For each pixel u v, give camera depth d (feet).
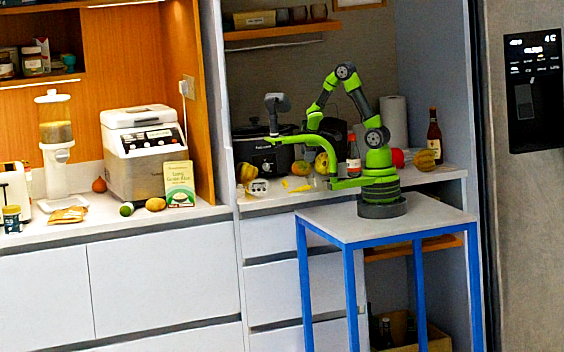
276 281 14.834
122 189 14.641
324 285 15.056
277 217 14.746
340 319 15.181
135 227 14.321
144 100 16.009
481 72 15.155
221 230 14.523
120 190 14.755
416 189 16.314
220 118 14.238
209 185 14.523
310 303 14.820
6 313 13.765
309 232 14.910
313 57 16.777
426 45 16.222
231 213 14.620
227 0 16.273
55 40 15.531
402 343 17.236
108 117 14.964
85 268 14.015
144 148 14.641
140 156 14.553
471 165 15.382
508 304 15.464
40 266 13.837
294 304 14.948
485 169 15.362
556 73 15.320
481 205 15.571
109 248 14.085
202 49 14.649
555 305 15.703
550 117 15.752
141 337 14.495
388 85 17.206
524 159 15.308
